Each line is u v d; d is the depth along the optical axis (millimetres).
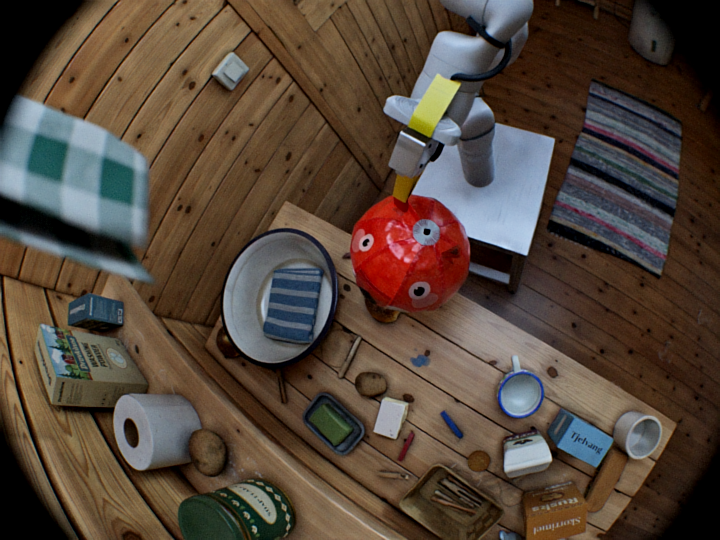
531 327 1361
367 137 1433
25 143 81
